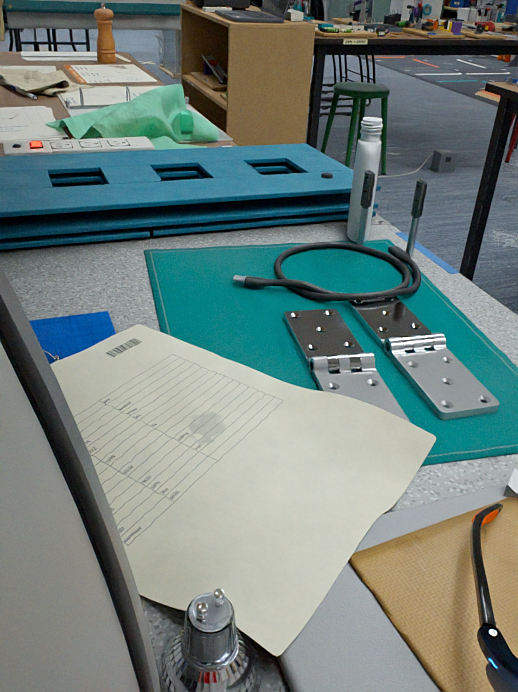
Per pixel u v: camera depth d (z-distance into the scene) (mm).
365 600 340
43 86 1611
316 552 362
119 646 201
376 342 582
